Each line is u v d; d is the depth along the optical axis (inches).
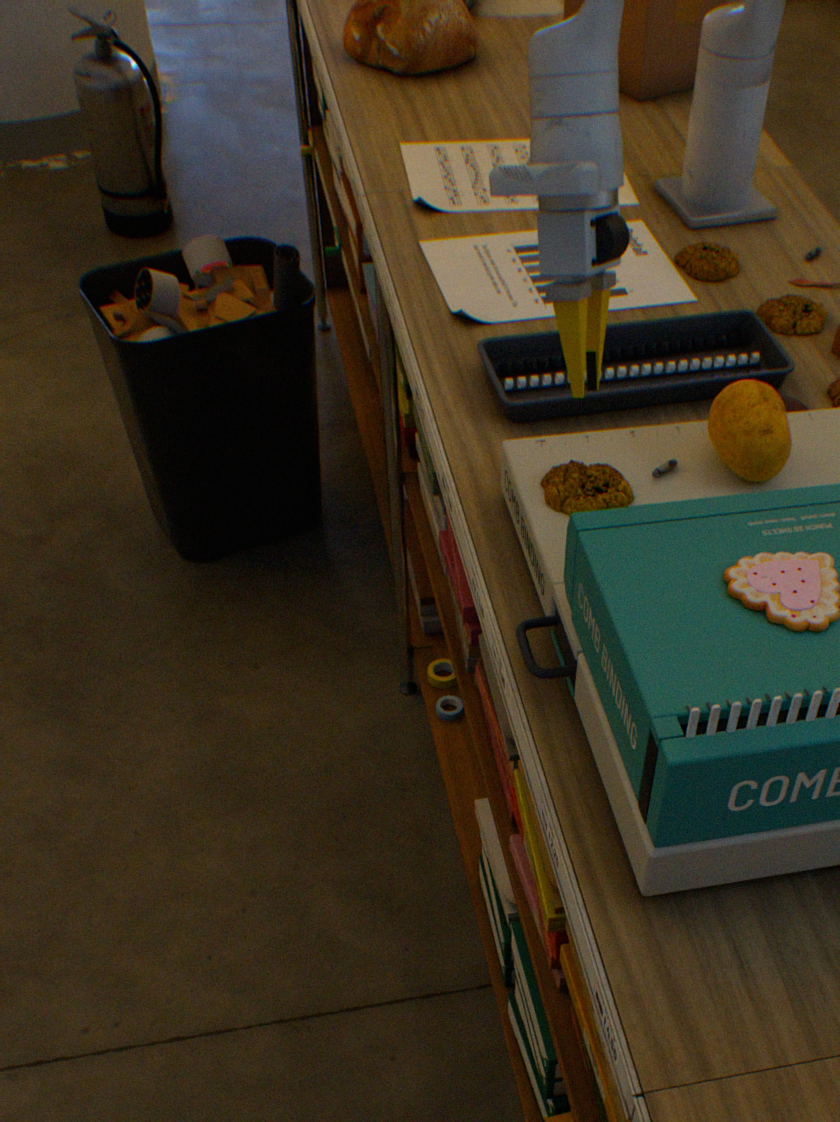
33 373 115.67
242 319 85.65
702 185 62.30
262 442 93.90
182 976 75.67
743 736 32.38
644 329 54.63
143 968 75.92
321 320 121.90
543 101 37.09
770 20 56.59
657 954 35.26
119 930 77.57
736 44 57.10
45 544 100.44
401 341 56.92
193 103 154.07
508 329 55.94
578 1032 52.21
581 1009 47.60
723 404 44.24
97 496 104.59
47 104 139.48
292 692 91.11
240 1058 72.37
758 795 33.58
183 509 95.06
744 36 56.70
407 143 67.40
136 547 100.65
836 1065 33.26
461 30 72.43
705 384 52.09
